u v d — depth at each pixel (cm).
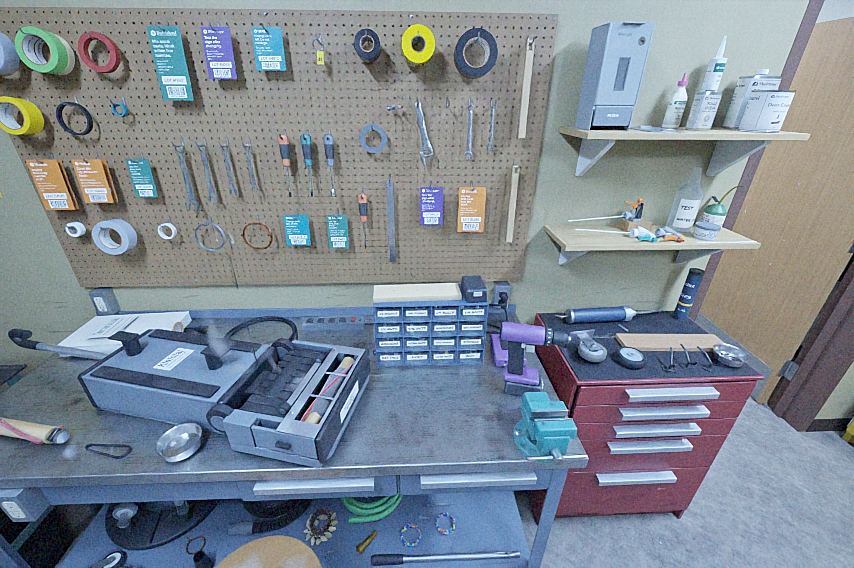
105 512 151.3
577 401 129.3
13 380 129.2
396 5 113.3
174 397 101.6
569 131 123.7
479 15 113.4
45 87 116.7
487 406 115.5
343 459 98.4
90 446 101.3
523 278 159.2
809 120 202.1
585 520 169.0
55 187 125.6
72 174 129.1
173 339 122.4
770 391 227.9
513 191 134.6
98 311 151.8
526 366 132.6
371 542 142.0
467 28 114.8
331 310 160.6
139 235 140.3
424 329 125.9
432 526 147.5
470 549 140.0
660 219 149.5
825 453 201.1
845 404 205.4
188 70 118.6
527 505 175.2
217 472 94.9
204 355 107.8
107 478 94.1
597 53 111.0
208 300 157.2
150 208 135.8
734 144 128.9
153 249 143.1
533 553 125.3
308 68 117.8
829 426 212.8
